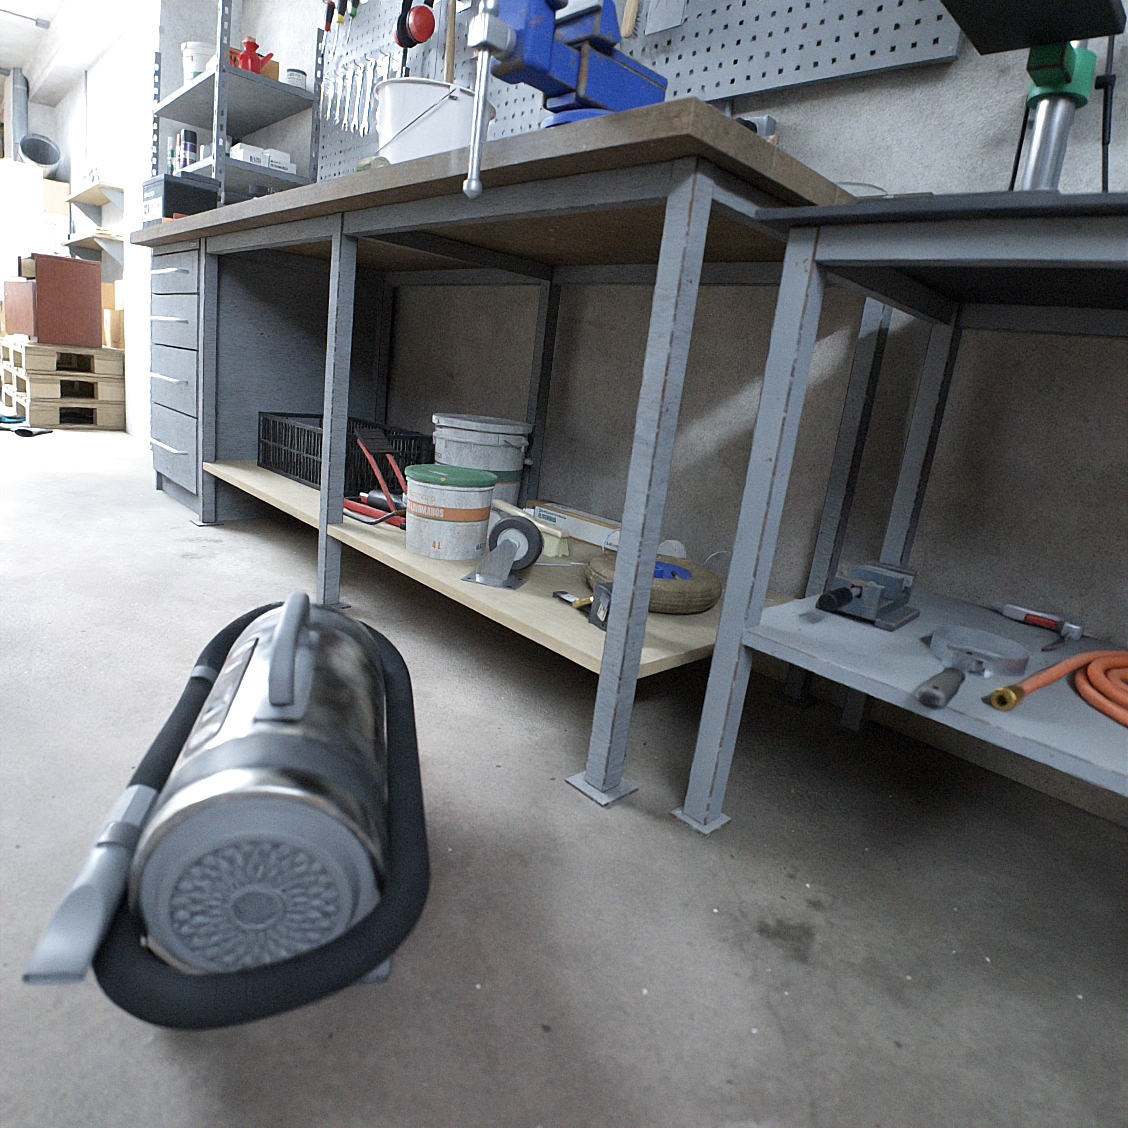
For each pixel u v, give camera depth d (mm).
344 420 1562
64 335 3730
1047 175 928
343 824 556
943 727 1315
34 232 4480
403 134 1518
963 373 1237
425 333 2400
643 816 1006
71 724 1039
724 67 1459
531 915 793
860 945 803
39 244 4518
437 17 2135
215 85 2516
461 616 1714
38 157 6240
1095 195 584
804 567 1492
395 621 1627
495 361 2150
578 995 693
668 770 1137
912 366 1298
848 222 768
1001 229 664
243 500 2338
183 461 2316
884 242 744
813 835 1007
